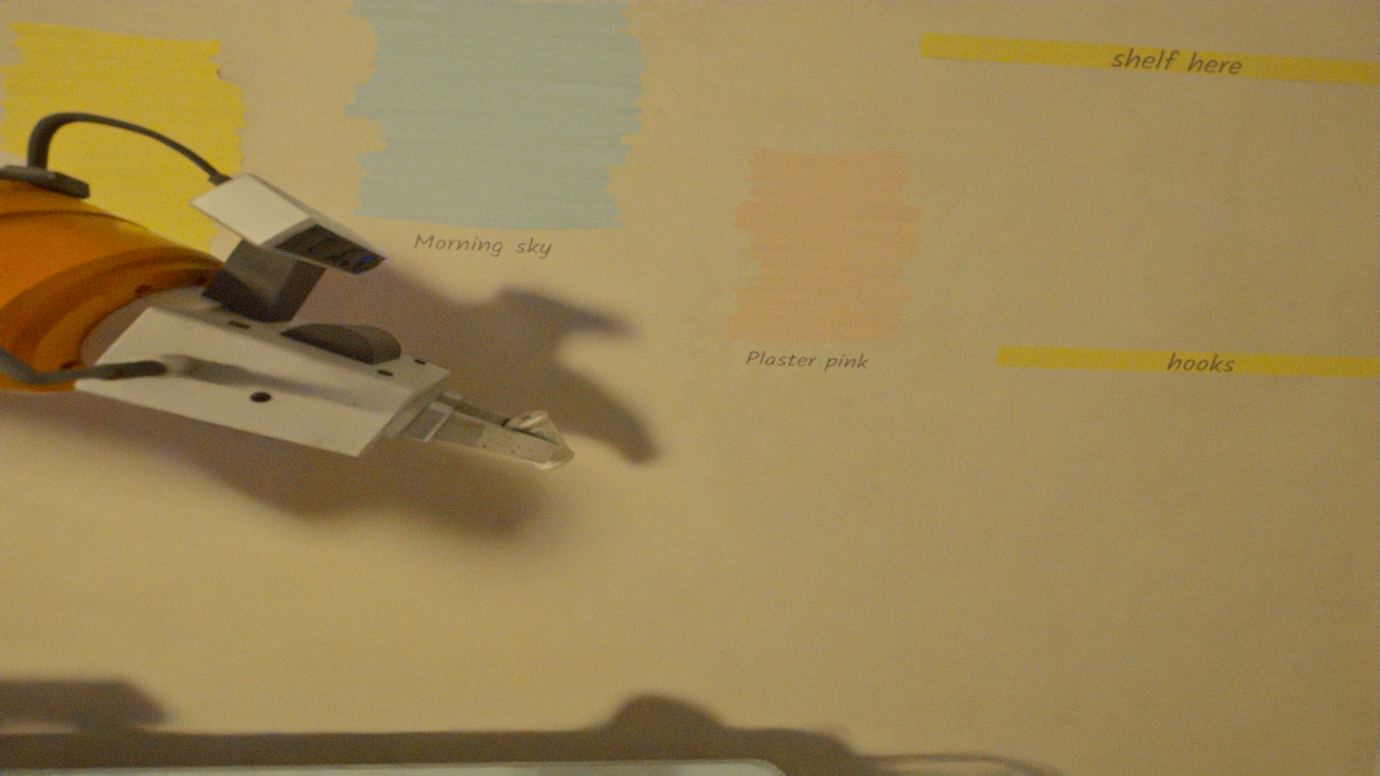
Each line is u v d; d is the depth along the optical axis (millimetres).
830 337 318
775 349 317
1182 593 351
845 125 304
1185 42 309
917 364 323
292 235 147
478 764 290
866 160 307
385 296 302
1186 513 344
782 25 296
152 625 316
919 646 345
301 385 154
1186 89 312
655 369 315
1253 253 326
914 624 343
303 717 328
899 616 341
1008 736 356
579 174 299
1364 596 358
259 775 277
